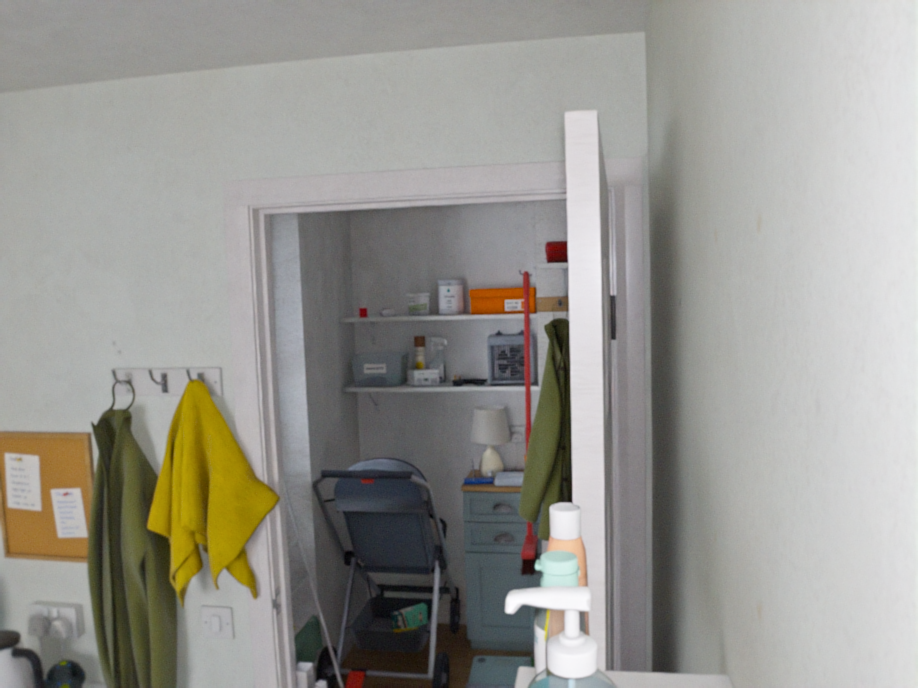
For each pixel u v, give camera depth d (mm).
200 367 1832
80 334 1887
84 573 1950
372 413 3926
